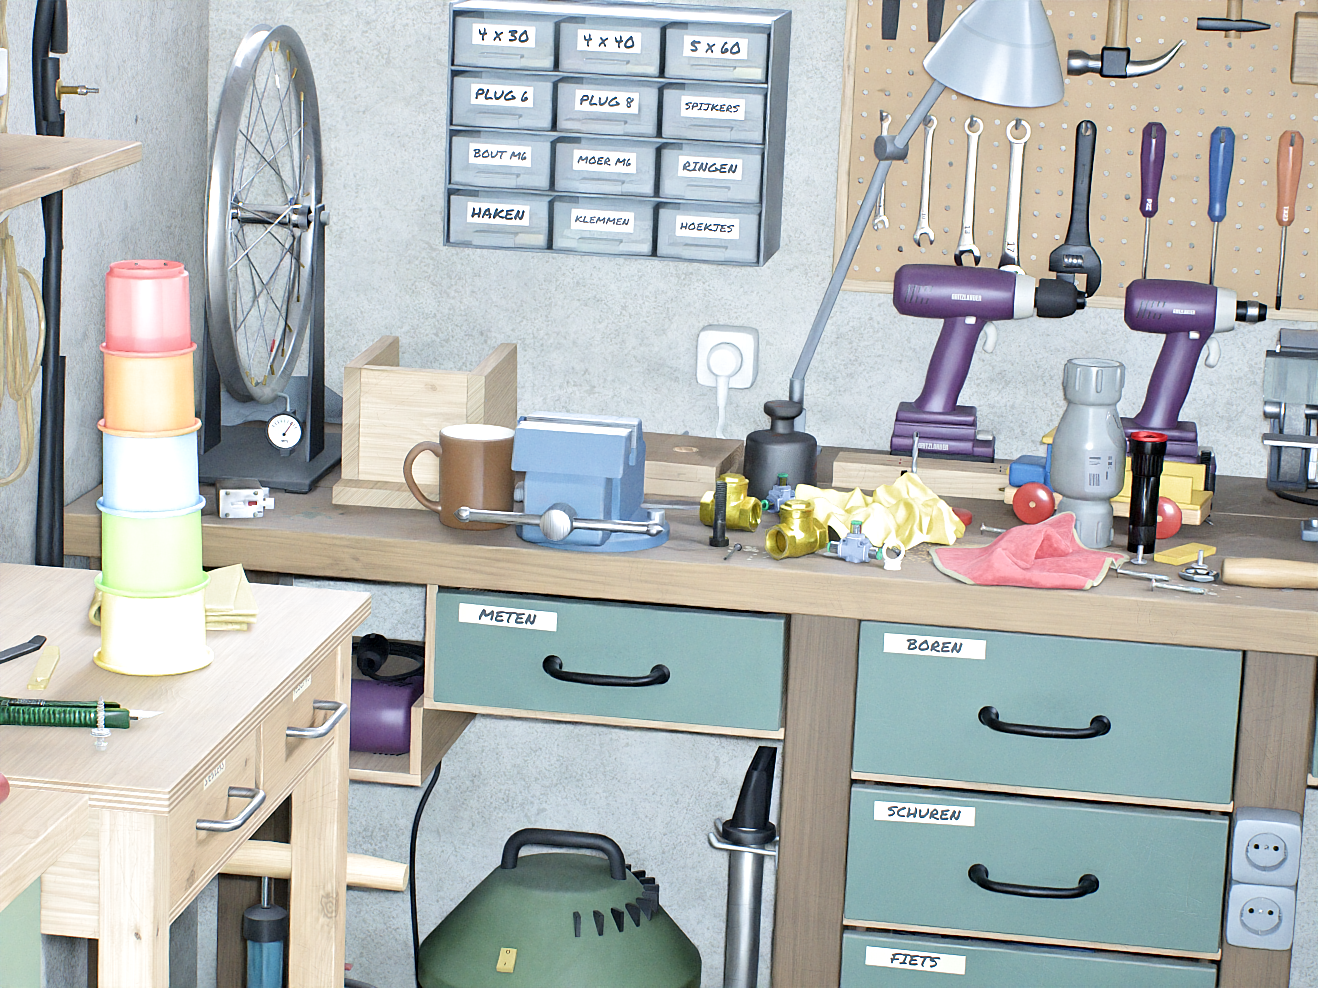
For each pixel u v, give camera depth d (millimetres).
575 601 3425
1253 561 3356
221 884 4096
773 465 3623
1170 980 3401
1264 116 3774
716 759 4058
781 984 3492
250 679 2890
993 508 3664
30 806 2532
